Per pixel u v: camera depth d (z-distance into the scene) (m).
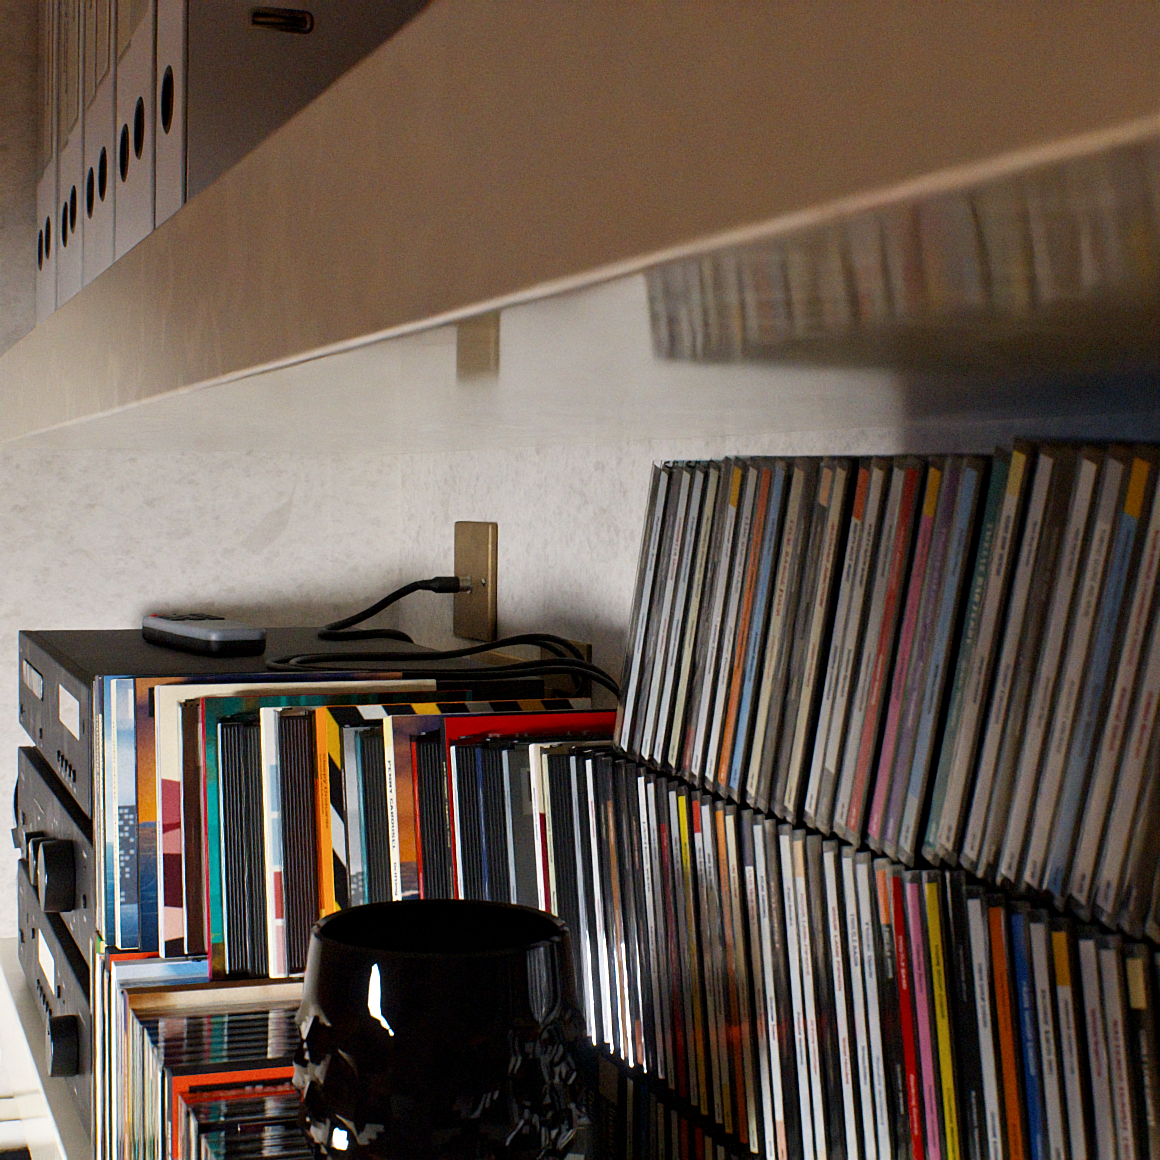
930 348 0.417
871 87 0.216
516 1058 0.599
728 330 0.379
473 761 0.853
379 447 1.388
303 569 1.604
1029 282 0.288
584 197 0.299
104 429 1.041
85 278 1.212
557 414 0.785
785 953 0.649
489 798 0.842
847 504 0.610
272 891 0.895
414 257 0.387
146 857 0.935
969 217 0.223
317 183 0.464
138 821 0.935
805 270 0.277
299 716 0.901
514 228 0.330
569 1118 0.624
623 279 0.292
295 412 0.794
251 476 1.585
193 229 0.627
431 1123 0.591
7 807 1.527
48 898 1.078
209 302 0.600
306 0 0.885
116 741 0.941
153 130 0.939
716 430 0.950
